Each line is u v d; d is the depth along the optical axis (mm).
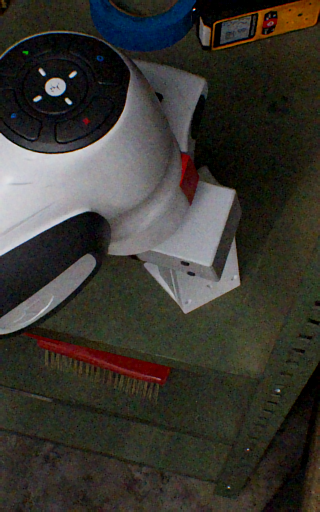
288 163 934
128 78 466
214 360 860
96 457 1638
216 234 636
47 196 470
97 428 1517
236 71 973
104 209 510
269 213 914
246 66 975
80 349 1130
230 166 932
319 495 777
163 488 1619
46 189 466
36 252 484
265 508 1509
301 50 982
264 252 899
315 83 968
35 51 464
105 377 1180
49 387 1175
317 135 946
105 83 458
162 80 615
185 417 1162
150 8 1001
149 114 481
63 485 1620
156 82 615
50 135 449
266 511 1476
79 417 1523
